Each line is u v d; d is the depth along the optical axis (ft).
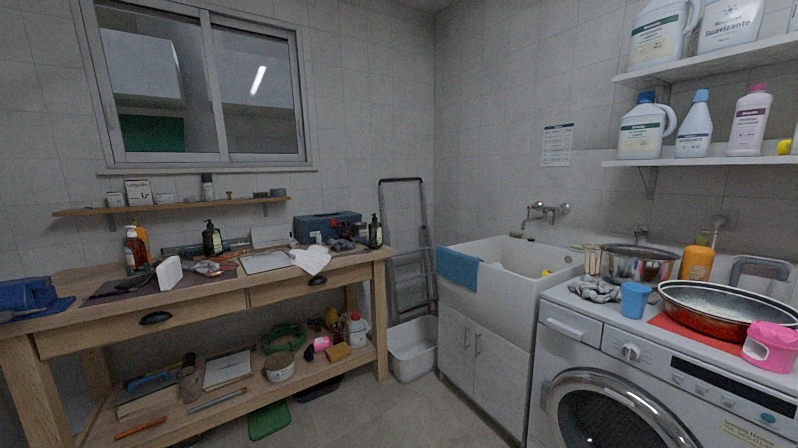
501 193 6.164
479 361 4.652
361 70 6.428
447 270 5.016
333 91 6.170
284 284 4.455
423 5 6.751
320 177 6.324
